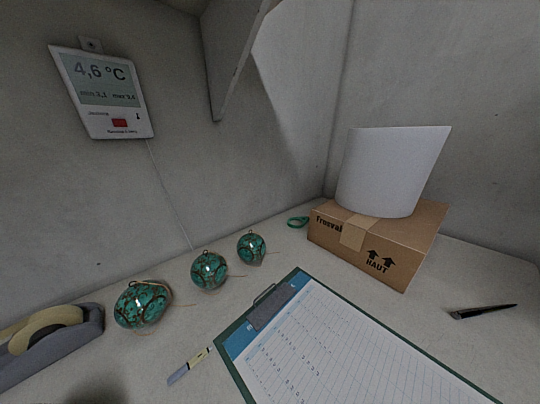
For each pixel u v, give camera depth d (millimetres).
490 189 419
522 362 225
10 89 207
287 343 247
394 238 313
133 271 376
